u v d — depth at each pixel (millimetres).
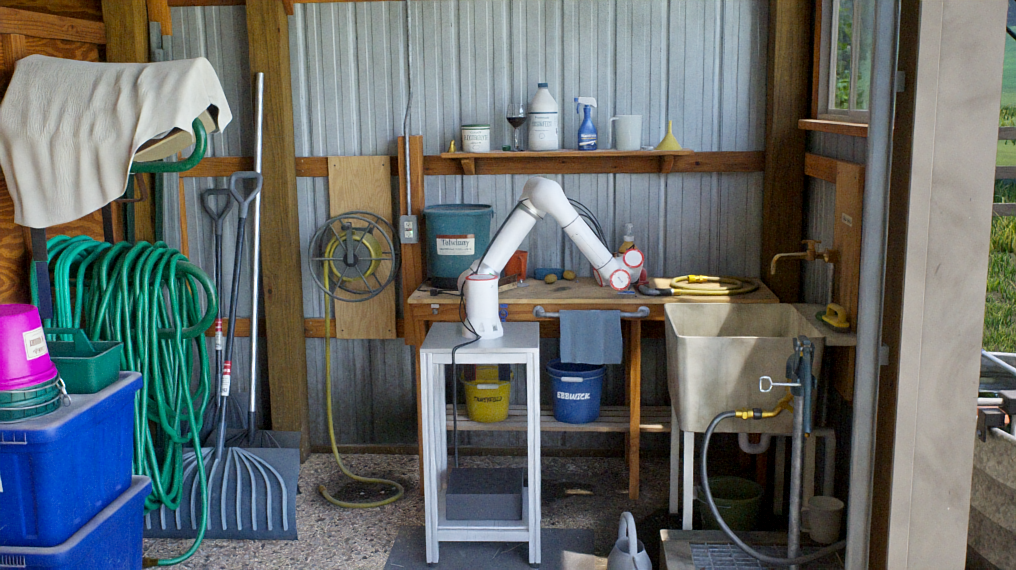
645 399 4567
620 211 4409
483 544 3706
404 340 4600
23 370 2866
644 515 3938
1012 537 3070
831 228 3854
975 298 2443
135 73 3498
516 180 4421
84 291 3919
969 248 2422
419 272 4348
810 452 3347
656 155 4313
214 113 3814
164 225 4387
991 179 2388
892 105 2425
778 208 4176
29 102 3408
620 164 4332
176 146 3822
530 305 3960
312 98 4422
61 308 3555
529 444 3421
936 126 2374
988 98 2353
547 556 3600
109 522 3083
